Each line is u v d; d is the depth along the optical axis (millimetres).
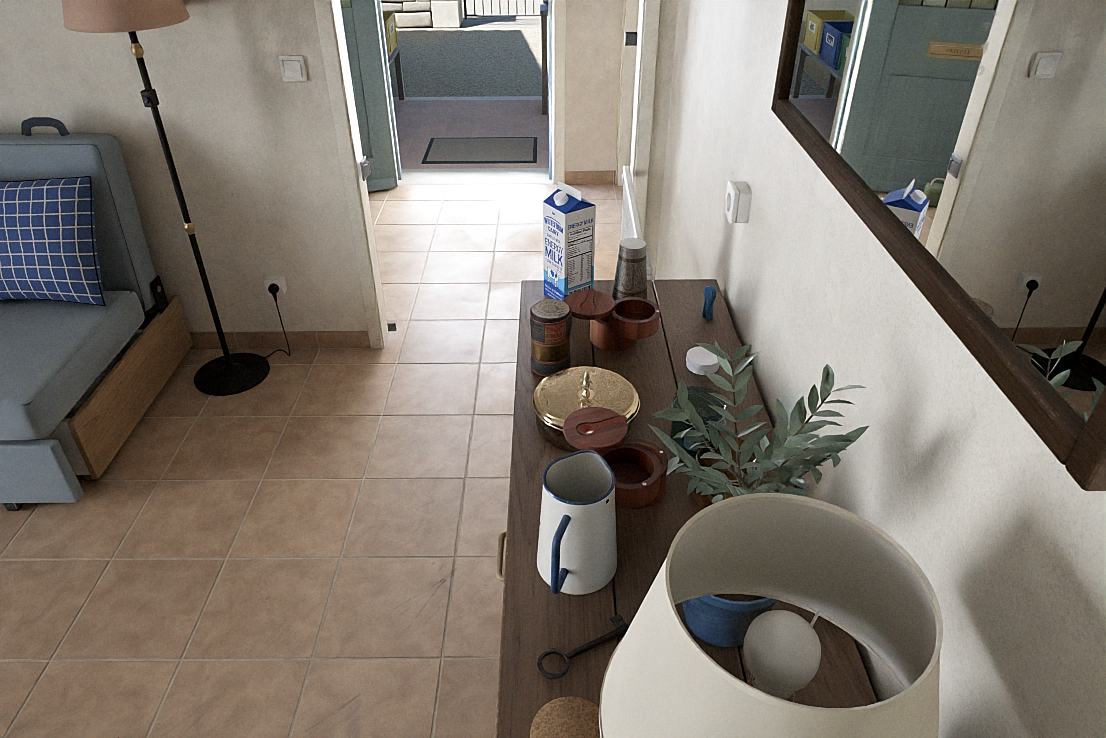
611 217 4217
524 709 923
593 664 973
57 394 2248
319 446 2639
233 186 2755
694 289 1777
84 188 2471
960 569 766
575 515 986
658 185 2761
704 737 537
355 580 2162
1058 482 617
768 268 1433
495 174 4746
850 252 1042
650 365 1522
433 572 2185
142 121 2622
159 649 1980
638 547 1133
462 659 1954
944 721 799
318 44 2483
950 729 787
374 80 4209
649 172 2733
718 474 812
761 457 937
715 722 528
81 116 2611
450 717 1825
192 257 2915
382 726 1807
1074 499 599
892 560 619
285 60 2502
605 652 987
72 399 2316
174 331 2939
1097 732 575
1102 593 569
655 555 1120
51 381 2238
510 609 1043
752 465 821
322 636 2011
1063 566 612
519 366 1521
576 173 4589
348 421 2751
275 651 1974
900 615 647
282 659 1957
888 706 496
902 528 892
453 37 8033
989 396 714
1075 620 598
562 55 4204
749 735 515
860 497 1012
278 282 2936
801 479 827
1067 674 608
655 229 2858
